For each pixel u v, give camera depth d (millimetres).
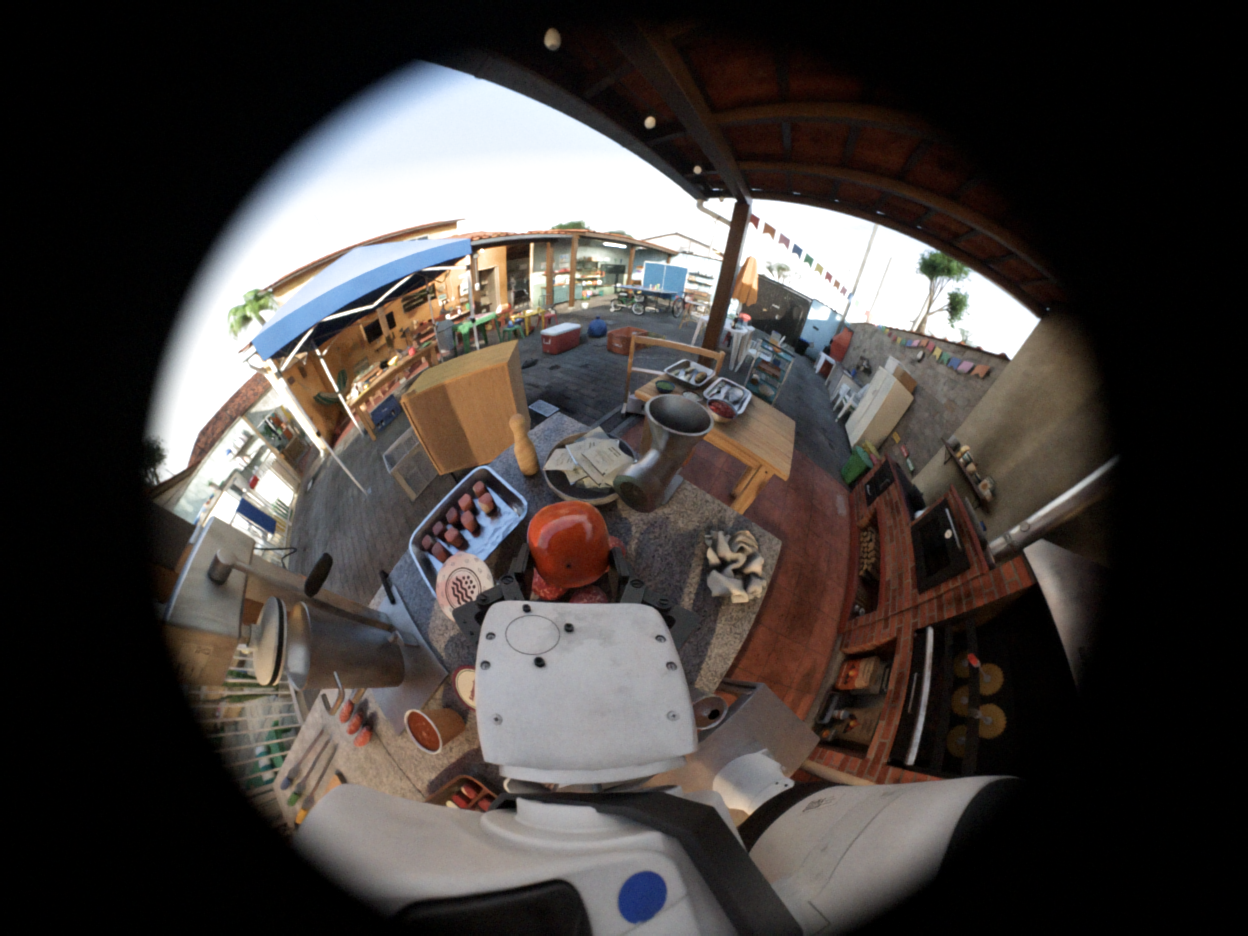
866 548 1332
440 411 986
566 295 5536
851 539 1588
